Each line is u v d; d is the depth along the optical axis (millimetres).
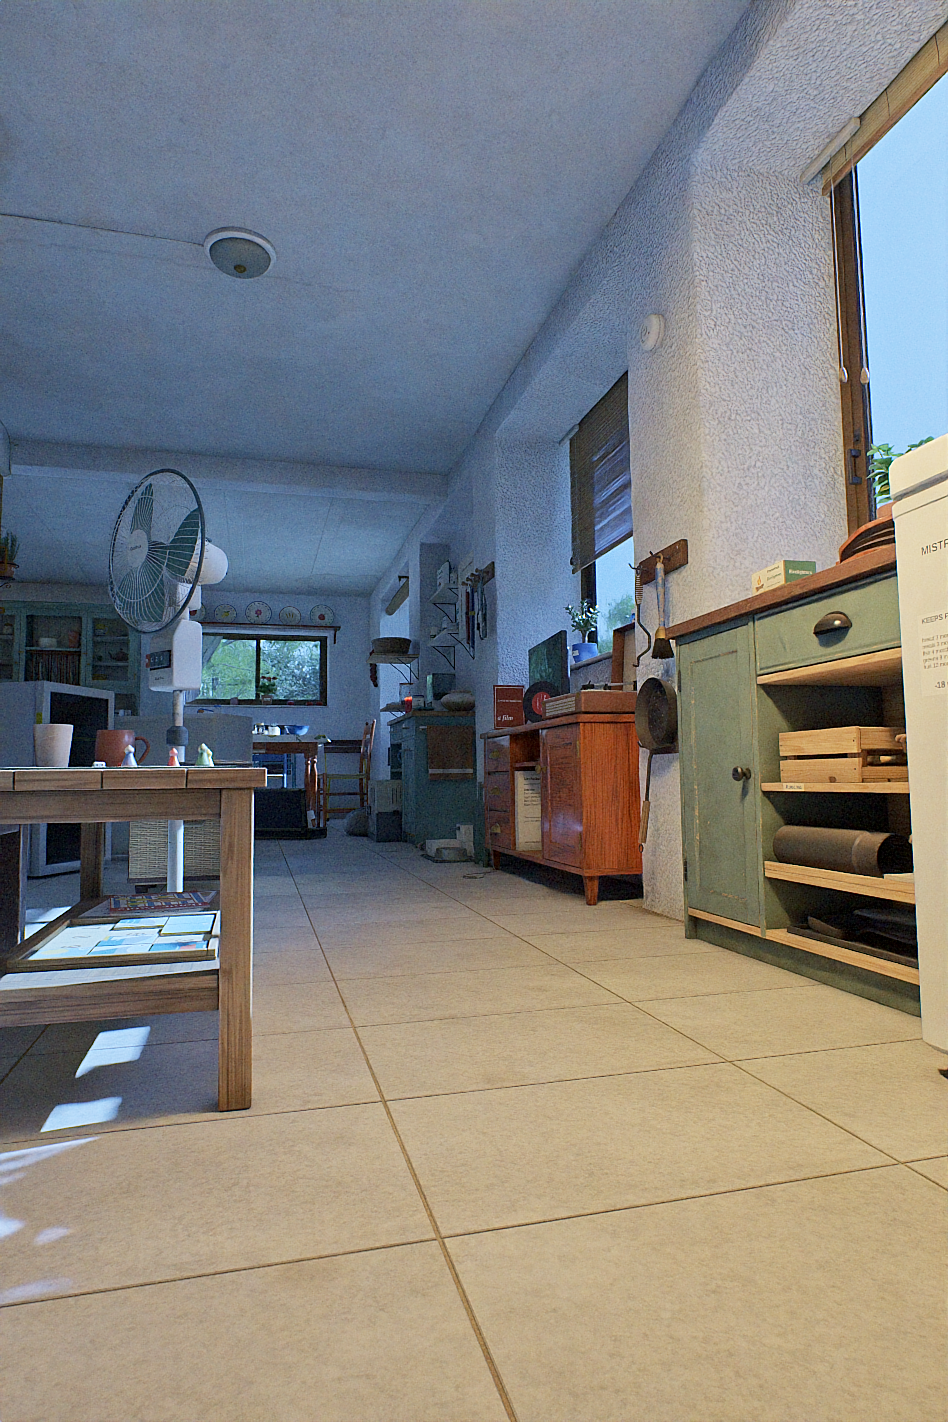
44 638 7746
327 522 6193
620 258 2806
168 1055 1246
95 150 2512
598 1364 578
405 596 7225
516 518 4246
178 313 3405
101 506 5780
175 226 2867
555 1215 777
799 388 2367
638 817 2681
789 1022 1371
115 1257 716
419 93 2320
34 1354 594
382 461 5033
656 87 2310
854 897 1831
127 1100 1071
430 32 2130
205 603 8379
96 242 2945
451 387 4089
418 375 3960
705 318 2305
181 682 2046
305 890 3087
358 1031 1355
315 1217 779
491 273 3163
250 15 2073
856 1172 852
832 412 2390
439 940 2106
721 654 1950
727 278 2334
